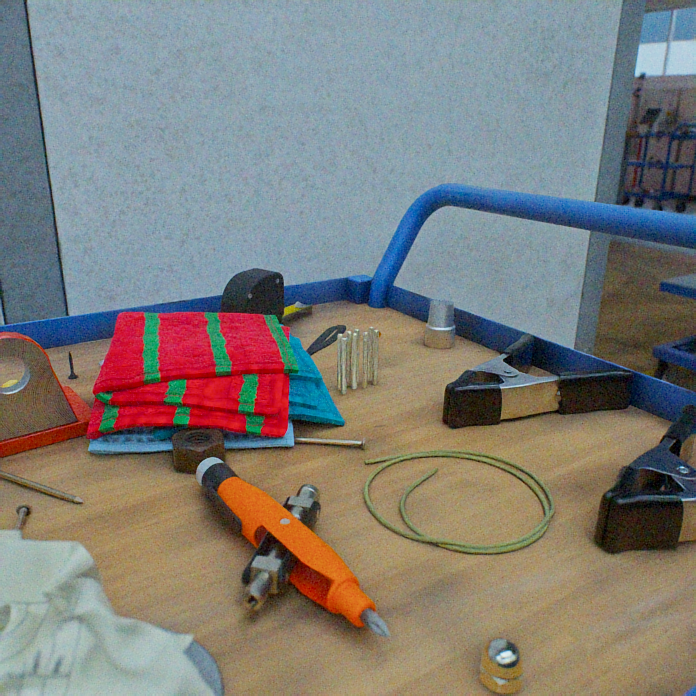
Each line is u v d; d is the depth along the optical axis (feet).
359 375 1.952
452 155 3.097
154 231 2.428
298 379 1.665
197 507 1.290
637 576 1.114
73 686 0.737
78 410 1.608
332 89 2.656
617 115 3.656
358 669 0.920
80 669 0.743
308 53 2.555
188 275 2.550
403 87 2.838
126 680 0.752
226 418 1.481
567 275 3.829
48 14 2.048
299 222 2.751
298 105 2.595
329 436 1.581
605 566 1.138
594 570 1.128
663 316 11.744
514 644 0.893
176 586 1.075
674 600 1.060
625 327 11.099
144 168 2.342
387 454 1.502
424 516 1.272
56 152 2.173
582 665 0.932
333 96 2.668
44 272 2.258
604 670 0.924
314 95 2.621
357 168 2.830
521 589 1.080
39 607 0.866
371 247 2.994
